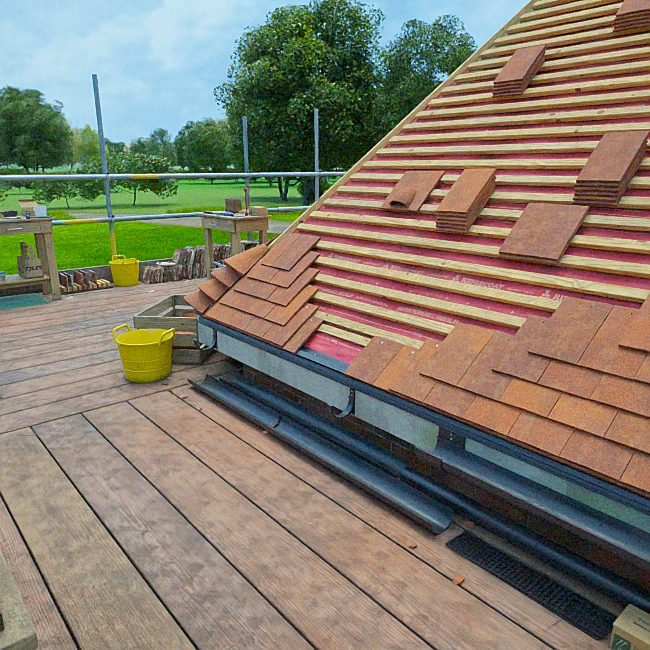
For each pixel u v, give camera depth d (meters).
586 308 1.844
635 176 2.120
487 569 1.692
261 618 1.522
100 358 3.586
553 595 1.592
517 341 1.897
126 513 1.983
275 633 1.473
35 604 1.572
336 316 2.539
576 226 2.063
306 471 2.249
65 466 2.295
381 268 2.568
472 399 1.847
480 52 3.265
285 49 49.960
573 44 2.854
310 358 2.428
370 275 2.623
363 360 2.242
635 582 1.747
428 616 1.527
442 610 1.548
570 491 1.602
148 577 1.675
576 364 1.716
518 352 1.861
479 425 1.771
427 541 1.833
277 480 2.190
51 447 2.450
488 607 1.558
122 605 1.568
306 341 2.565
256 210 4.952
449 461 1.887
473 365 1.929
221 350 3.074
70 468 2.280
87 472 2.250
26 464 2.311
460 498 1.959
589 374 1.681
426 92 48.961
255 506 2.023
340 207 3.119
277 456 2.371
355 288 2.585
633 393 1.571
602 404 1.605
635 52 2.502
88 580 1.662
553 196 2.250
